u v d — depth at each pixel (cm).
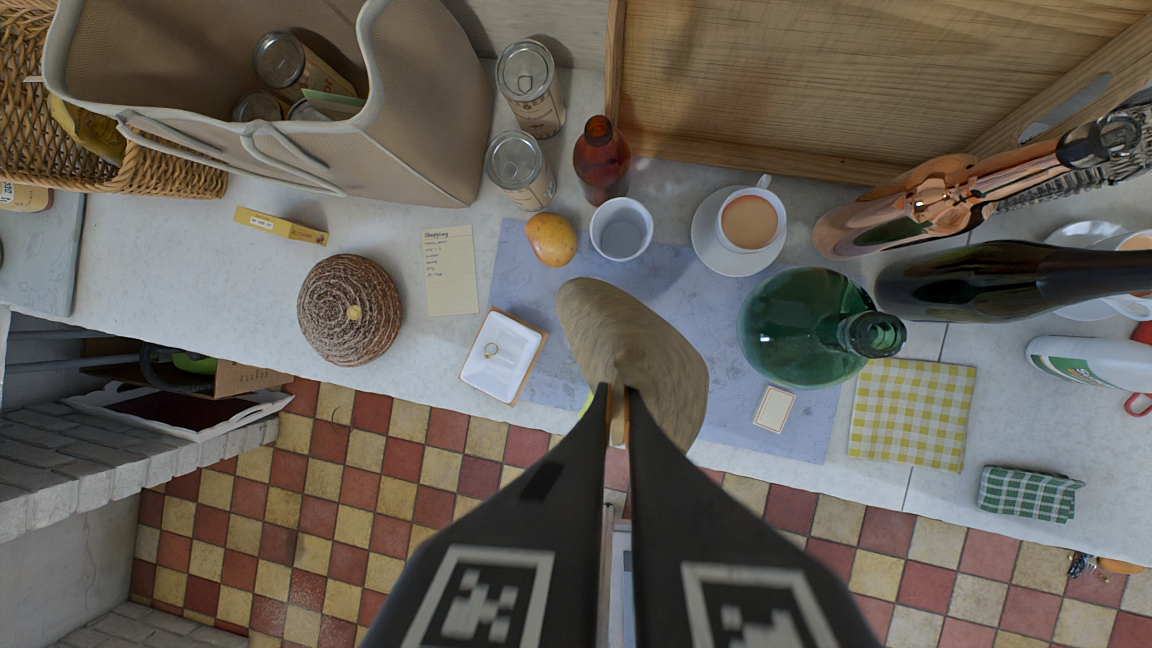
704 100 49.4
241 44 55.3
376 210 63.2
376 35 35.9
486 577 6.0
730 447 57.9
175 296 68.3
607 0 44.6
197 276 67.6
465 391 62.6
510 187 49.6
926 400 54.0
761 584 5.8
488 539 6.8
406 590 5.9
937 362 53.8
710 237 56.1
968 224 34.9
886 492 55.5
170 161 56.2
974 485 54.2
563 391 60.3
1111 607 121.6
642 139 56.3
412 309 63.1
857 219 44.2
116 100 42.9
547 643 5.2
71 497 95.9
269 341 66.5
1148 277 28.1
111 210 69.2
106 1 40.9
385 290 58.8
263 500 156.2
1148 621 120.2
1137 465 51.7
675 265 57.5
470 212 61.3
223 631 159.3
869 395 54.3
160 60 46.0
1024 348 52.7
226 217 66.5
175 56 47.0
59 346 130.8
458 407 62.8
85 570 149.5
